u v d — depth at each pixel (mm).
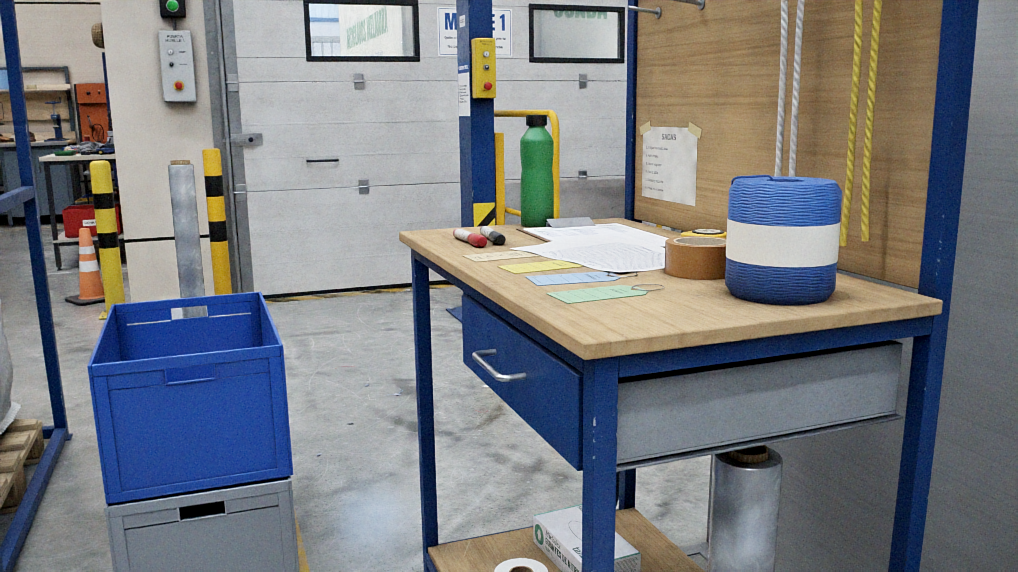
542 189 1694
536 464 2699
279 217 5043
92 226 6278
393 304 4953
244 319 2350
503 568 1522
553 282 1165
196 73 4808
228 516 1842
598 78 5582
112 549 1763
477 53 4165
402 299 5081
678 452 1001
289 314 4739
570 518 1783
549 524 1759
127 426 1729
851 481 1619
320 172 5074
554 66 5457
